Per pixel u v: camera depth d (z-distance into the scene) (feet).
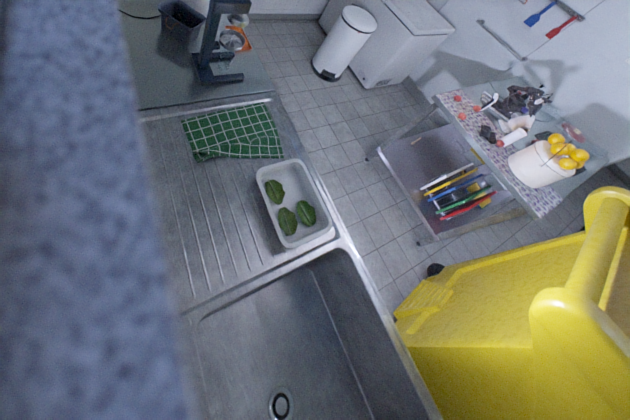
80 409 0.431
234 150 3.742
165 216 3.057
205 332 3.318
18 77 0.717
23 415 0.412
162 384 0.473
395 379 3.000
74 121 0.694
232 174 3.576
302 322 3.676
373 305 3.165
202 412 2.262
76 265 0.532
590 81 6.894
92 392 0.445
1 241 0.519
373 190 7.669
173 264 2.817
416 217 7.571
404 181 7.266
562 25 7.072
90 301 0.508
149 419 0.446
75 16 0.896
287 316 3.665
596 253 3.074
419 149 8.168
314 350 3.536
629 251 3.424
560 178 4.880
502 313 3.787
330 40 9.170
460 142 8.951
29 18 0.837
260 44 9.952
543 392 2.856
